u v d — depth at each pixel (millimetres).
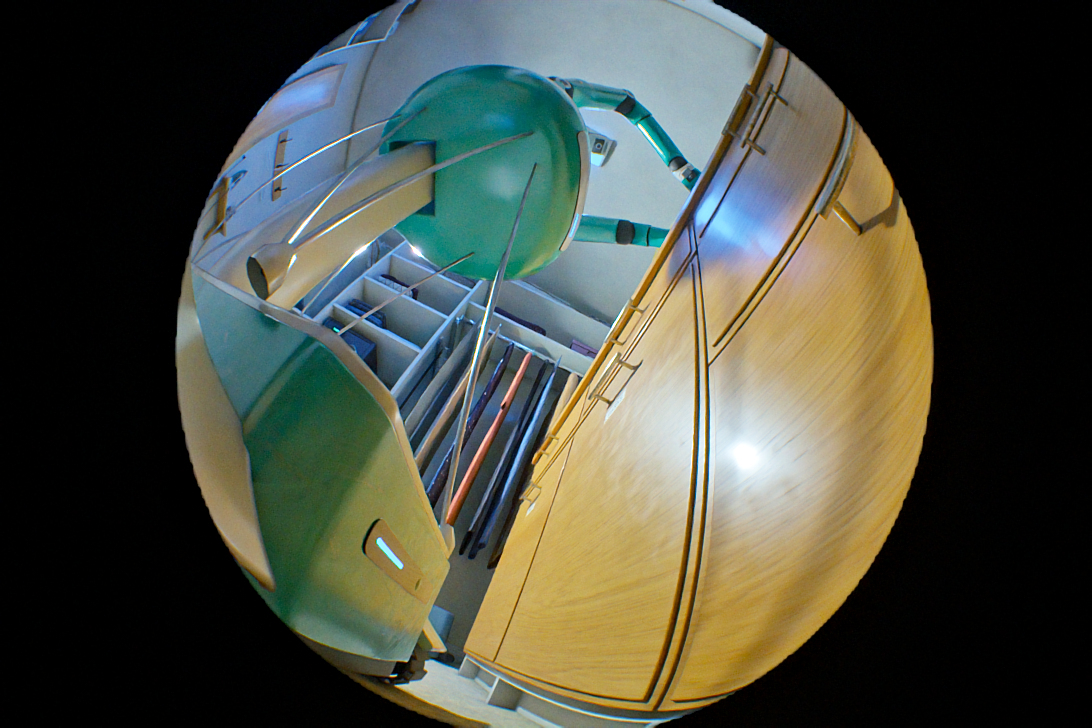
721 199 502
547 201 711
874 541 66
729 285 356
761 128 400
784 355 212
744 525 174
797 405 178
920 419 65
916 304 84
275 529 85
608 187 2173
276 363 116
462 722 164
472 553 1378
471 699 369
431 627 335
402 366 1879
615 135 1943
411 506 186
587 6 1350
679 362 414
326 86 1431
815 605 80
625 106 972
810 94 217
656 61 1541
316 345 129
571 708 201
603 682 184
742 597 136
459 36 1641
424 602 235
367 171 547
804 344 193
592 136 1228
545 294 2516
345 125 2142
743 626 118
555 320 2546
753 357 254
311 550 96
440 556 262
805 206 233
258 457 91
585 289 2690
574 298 2764
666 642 168
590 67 1683
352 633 118
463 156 364
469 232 797
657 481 324
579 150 654
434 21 1532
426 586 234
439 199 757
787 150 288
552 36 1575
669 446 337
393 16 1229
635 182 2101
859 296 145
